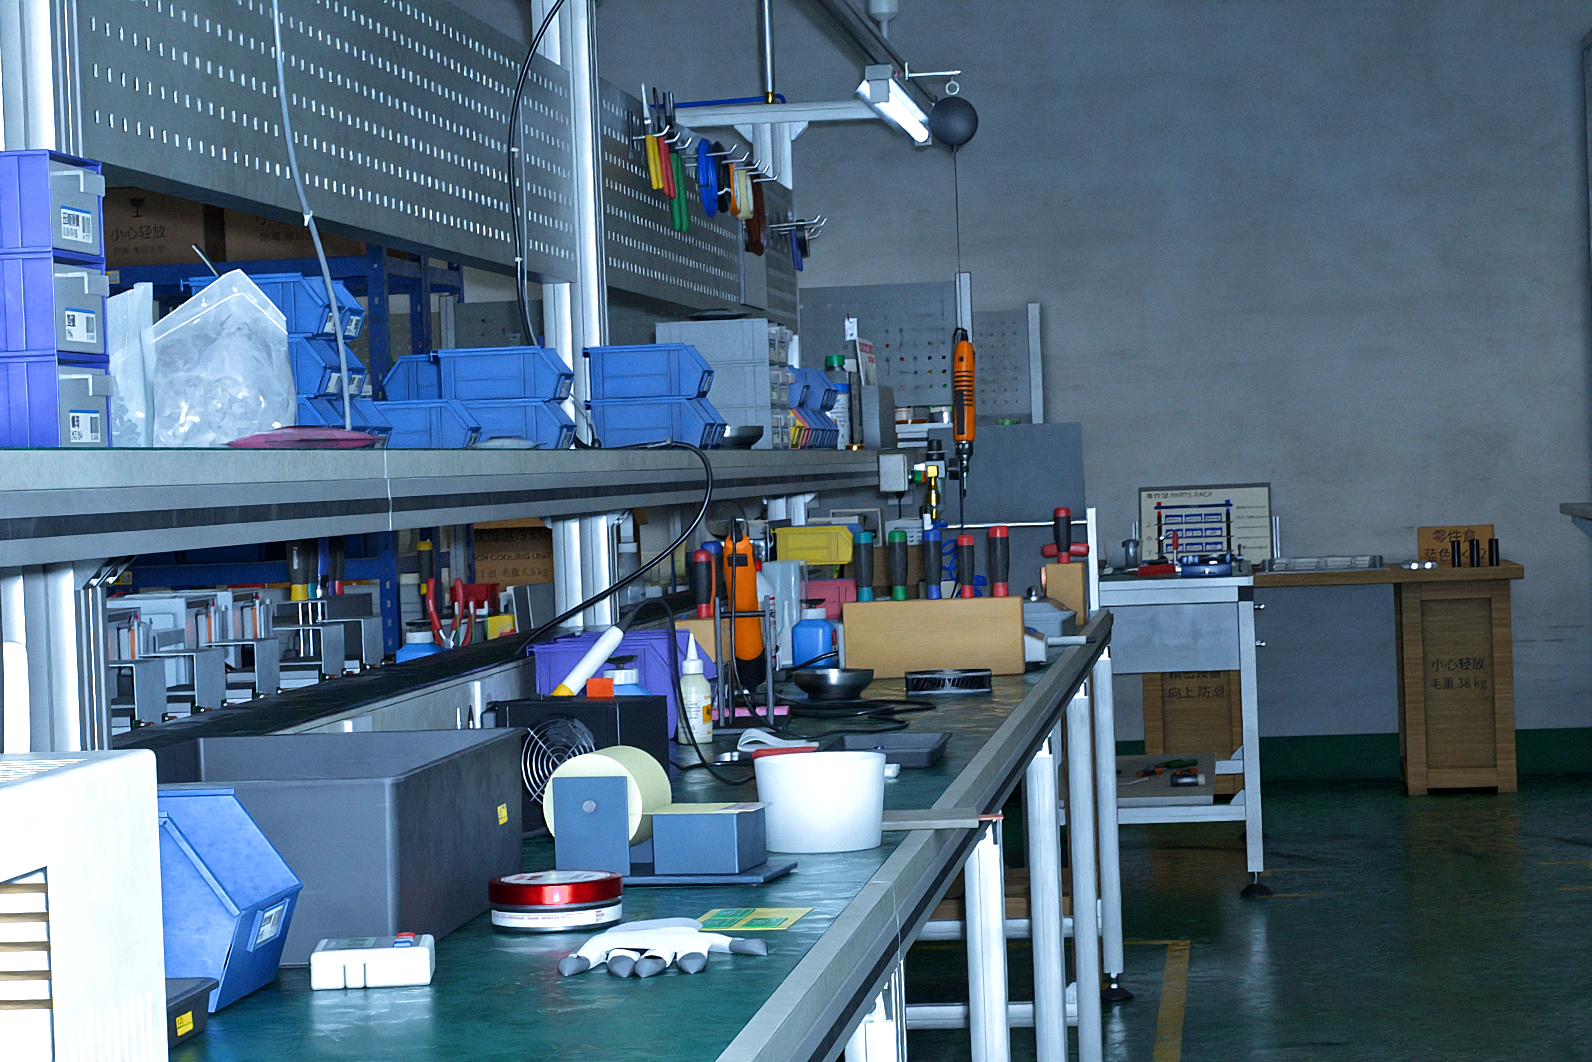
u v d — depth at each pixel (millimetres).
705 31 12500
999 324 12352
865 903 2643
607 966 2358
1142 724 12374
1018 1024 6357
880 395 7003
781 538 6276
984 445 7674
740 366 5480
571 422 4282
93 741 2839
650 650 4329
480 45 4561
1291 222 12278
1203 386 12325
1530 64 12173
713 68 12500
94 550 2085
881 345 9835
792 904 2654
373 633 4723
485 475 3192
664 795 2870
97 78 3002
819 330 9854
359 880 2397
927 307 9818
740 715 4654
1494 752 11623
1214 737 11727
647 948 2370
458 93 4419
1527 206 12184
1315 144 12263
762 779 3019
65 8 2839
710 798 3539
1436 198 12219
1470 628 11623
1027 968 8023
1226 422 12318
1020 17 12371
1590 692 12194
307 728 3351
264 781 2396
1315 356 12278
